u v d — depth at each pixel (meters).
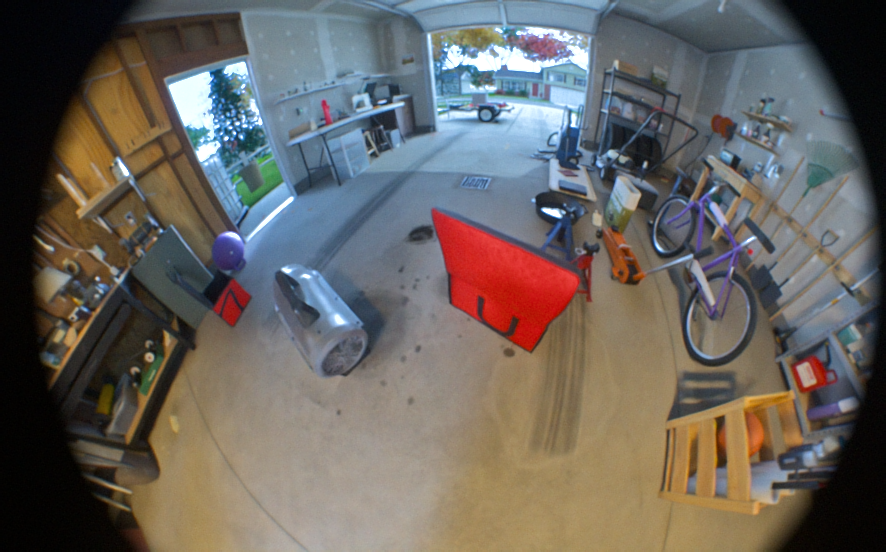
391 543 0.309
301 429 0.592
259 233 1.709
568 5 0.954
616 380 0.677
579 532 0.283
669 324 0.788
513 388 0.730
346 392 0.731
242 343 0.846
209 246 1.190
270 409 0.623
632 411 0.568
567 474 0.469
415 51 2.354
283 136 1.662
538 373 0.758
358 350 0.711
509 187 1.765
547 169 2.078
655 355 0.702
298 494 0.381
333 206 1.800
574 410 0.635
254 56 0.718
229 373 0.699
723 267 0.987
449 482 0.503
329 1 0.781
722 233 1.144
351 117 1.857
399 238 1.362
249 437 0.494
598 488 0.395
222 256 1.108
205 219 1.048
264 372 0.747
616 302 0.933
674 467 0.291
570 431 0.583
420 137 3.375
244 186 3.860
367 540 0.303
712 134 1.052
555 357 0.793
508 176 1.931
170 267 0.606
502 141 2.897
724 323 0.670
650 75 1.386
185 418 0.389
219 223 1.266
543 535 0.310
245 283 1.197
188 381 0.567
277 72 1.099
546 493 0.434
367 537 0.313
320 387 0.735
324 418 0.644
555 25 1.429
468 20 1.686
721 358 0.403
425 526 0.375
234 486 0.280
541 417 0.640
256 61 0.780
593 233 1.309
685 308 0.755
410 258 1.229
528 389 0.720
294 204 2.030
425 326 0.935
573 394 0.679
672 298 0.891
